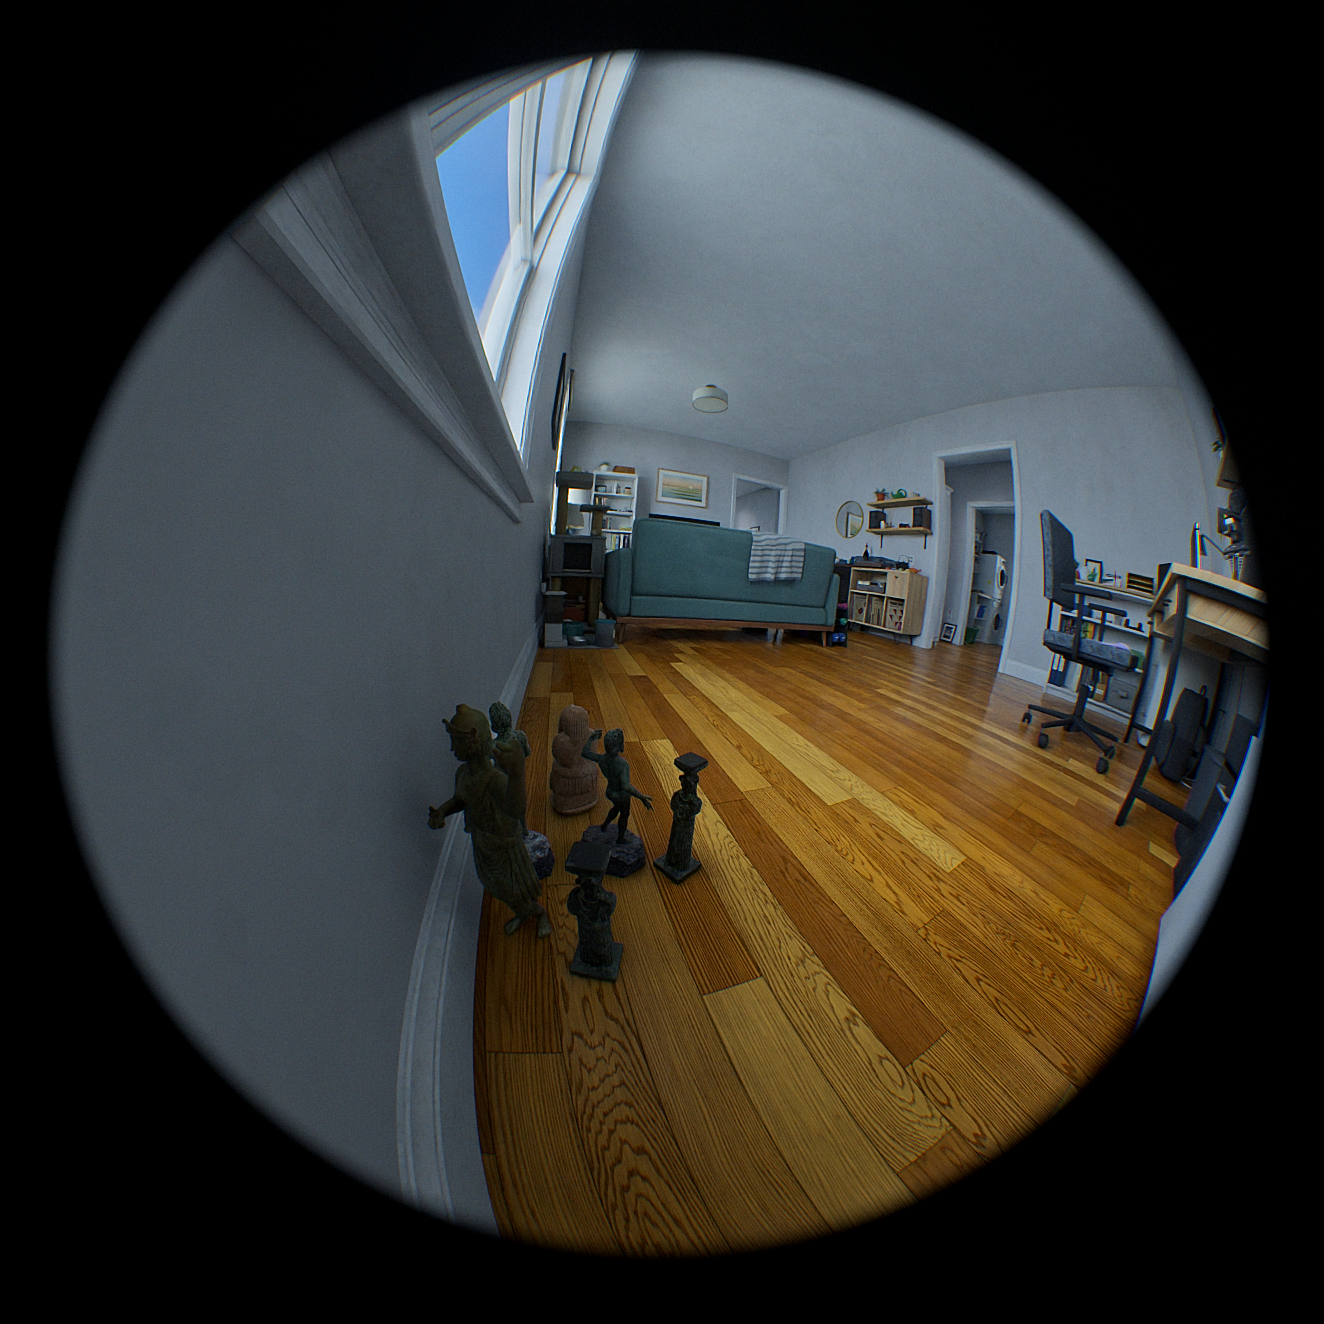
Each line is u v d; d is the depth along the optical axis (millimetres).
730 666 1801
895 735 1005
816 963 301
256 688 87
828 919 372
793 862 501
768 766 828
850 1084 119
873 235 668
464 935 271
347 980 84
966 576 3655
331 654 156
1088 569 1208
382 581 221
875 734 1016
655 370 2925
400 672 262
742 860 512
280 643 106
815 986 266
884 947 300
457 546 418
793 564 2260
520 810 238
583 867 252
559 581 2378
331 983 70
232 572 68
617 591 2049
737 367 2708
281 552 100
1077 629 652
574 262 943
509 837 291
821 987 263
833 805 657
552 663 1624
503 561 794
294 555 112
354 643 184
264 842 72
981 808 559
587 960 297
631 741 928
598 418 4257
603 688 1334
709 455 4975
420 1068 80
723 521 5311
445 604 389
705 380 3063
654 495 4934
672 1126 104
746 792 716
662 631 2738
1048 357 734
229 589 67
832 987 259
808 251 1001
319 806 125
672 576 2108
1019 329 715
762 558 2182
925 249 581
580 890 278
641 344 2435
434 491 306
